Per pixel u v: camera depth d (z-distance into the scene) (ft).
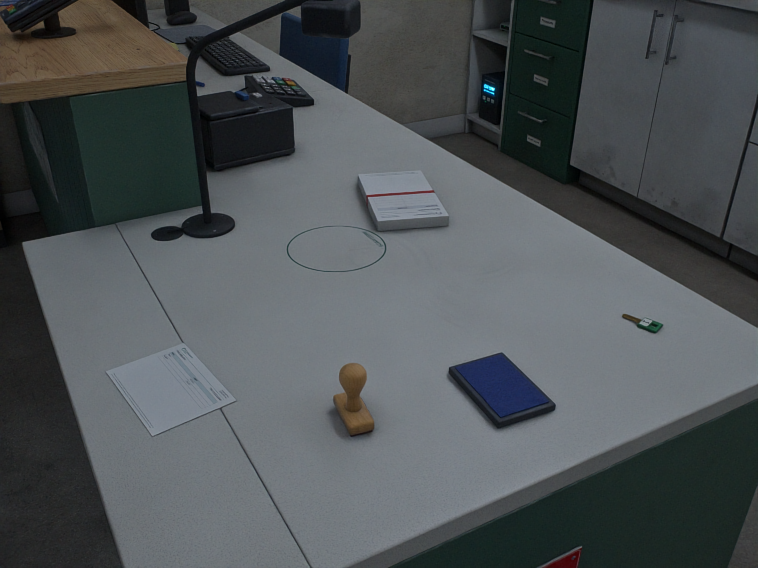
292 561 2.291
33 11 4.394
